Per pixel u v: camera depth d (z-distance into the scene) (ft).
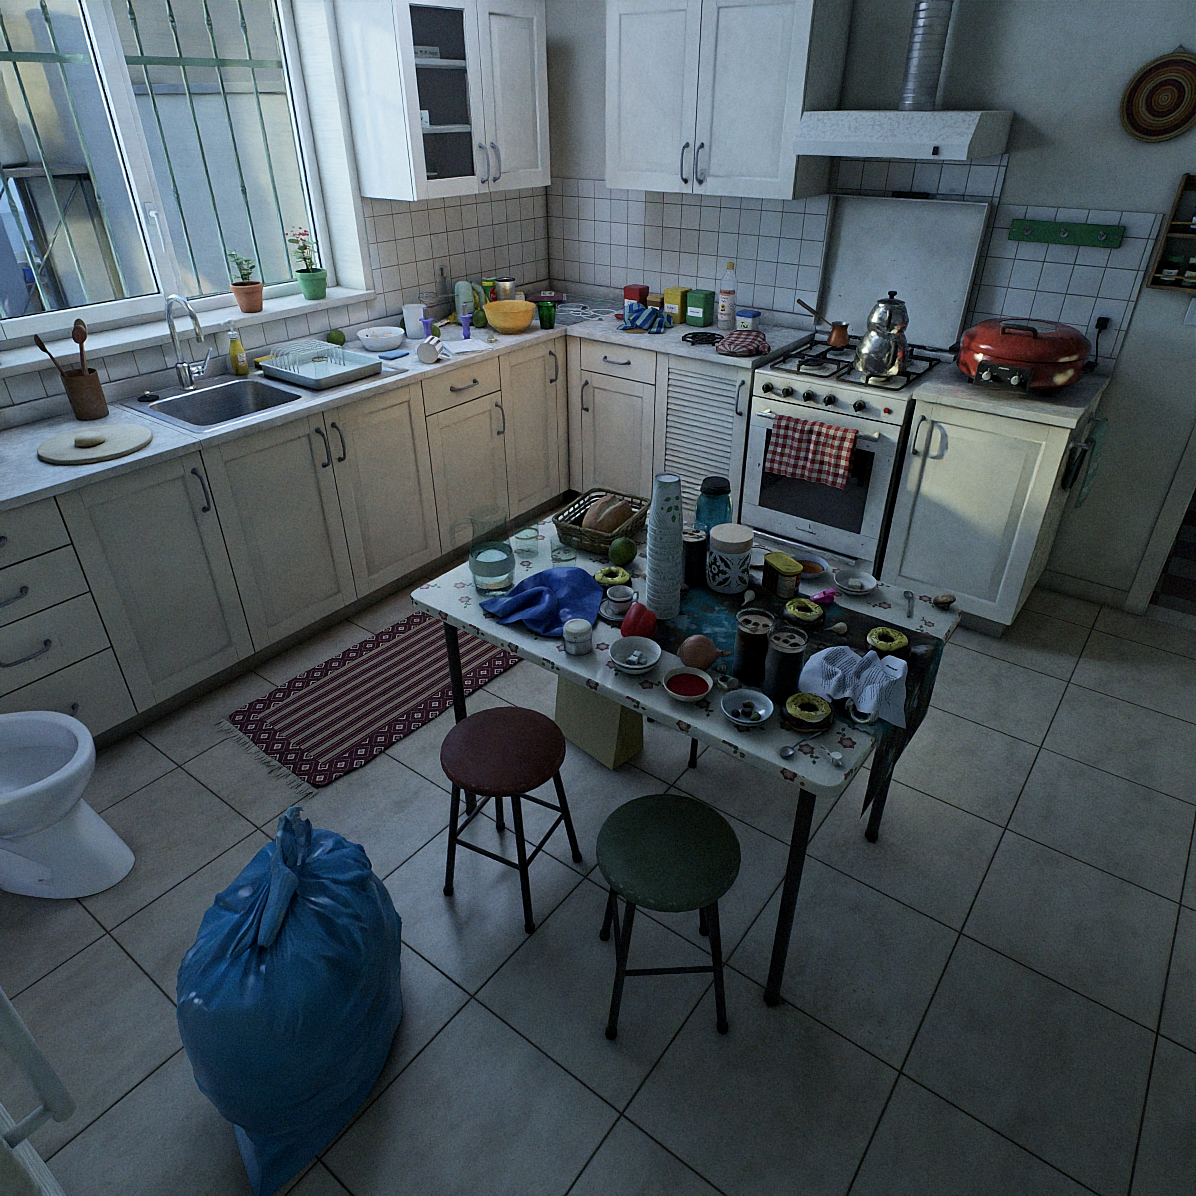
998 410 8.865
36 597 7.371
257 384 9.717
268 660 9.921
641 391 11.714
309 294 10.748
